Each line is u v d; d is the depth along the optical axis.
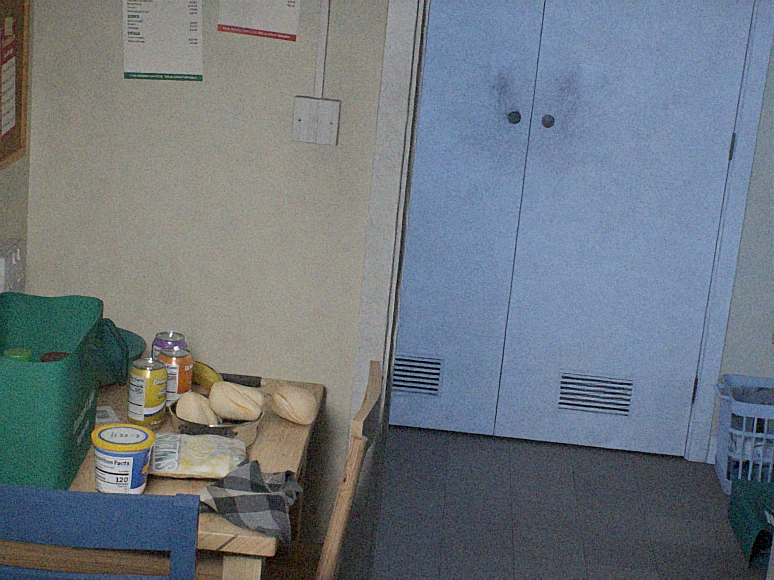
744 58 4.789
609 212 4.930
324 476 3.274
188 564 2.303
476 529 4.436
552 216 4.943
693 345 5.026
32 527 2.275
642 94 4.832
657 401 5.080
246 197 3.131
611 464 5.016
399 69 3.036
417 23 3.026
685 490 4.866
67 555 2.537
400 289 3.202
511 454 5.015
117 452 2.478
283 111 3.083
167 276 3.181
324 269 3.160
